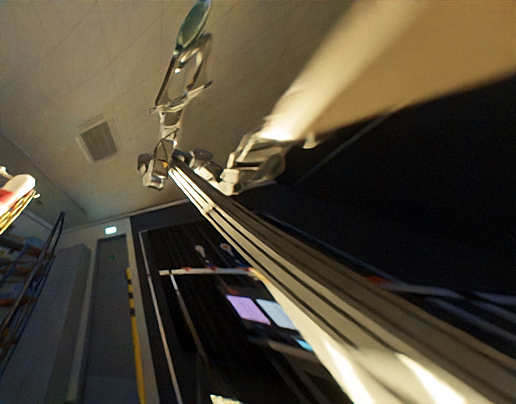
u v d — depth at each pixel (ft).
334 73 0.426
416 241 5.998
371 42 0.393
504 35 0.416
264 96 5.923
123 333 6.425
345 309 0.701
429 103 5.418
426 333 0.667
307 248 0.861
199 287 5.609
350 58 0.410
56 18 4.445
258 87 5.707
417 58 0.416
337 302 0.710
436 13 0.377
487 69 0.449
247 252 0.975
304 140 7.151
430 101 5.407
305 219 6.930
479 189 5.417
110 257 9.340
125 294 7.352
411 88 0.452
